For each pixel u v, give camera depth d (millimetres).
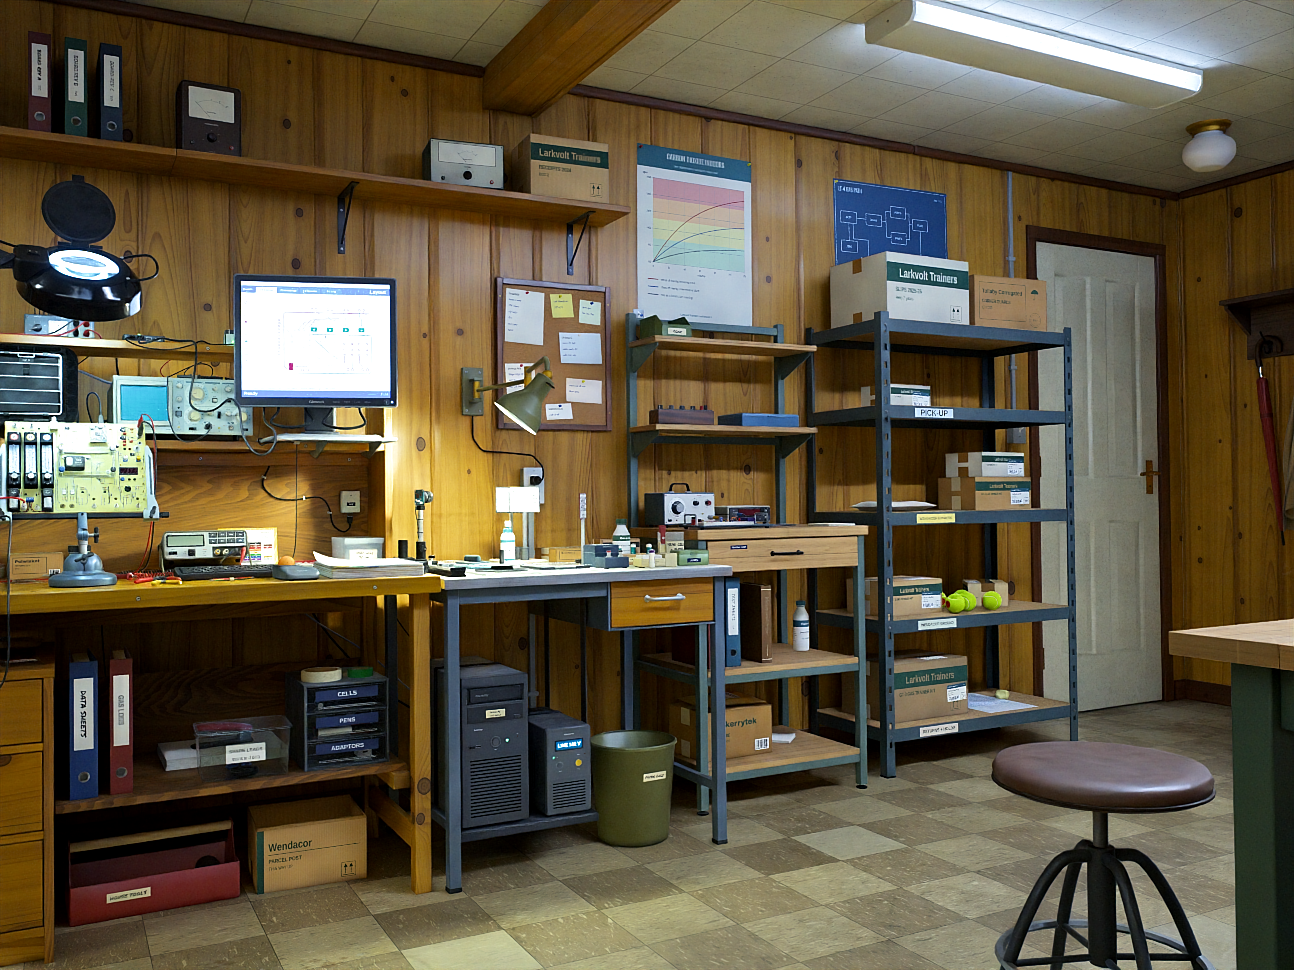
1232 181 4818
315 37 3254
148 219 3060
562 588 2801
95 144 2811
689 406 3859
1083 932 2371
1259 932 1502
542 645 3588
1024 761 1809
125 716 2446
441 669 2887
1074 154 4483
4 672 2241
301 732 2650
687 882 2707
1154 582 4979
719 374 3919
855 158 4222
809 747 3574
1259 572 4745
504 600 2728
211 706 2927
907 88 3736
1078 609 4753
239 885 2643
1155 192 4985
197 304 3114
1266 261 4714
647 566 2966
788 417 3766
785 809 3331
